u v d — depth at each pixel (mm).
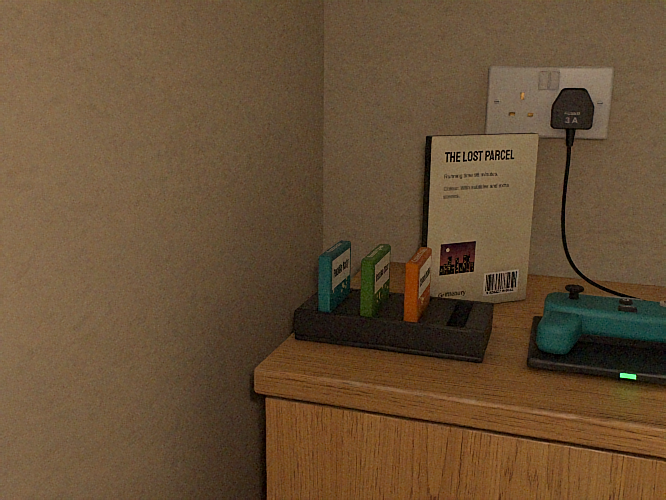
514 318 741
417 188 959
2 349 434
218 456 745
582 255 911
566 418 532
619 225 888
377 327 645
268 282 837
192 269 657
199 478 707
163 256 606
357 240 1005
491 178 745
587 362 597
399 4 910
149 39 558
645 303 647
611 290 824
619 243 893
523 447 551
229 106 701
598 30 844
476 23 886
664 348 624
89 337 517
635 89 846
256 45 749
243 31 716
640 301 653
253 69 747
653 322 614
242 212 751
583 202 895
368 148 968
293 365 616
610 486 536
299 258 933
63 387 493
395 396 573
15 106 428
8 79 420
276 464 629
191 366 671
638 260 891
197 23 627
